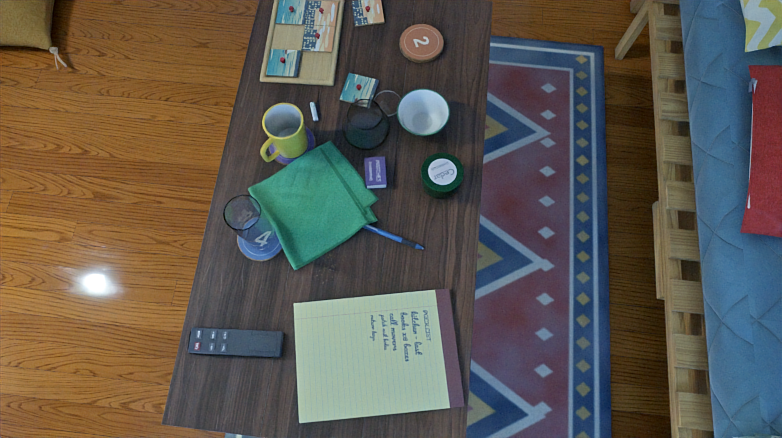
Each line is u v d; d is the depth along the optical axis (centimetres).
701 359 116.2
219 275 107.2
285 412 98.7
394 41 124.6
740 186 113.8
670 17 145.5
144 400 141.9
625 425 139.8
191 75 174.6
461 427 97.6
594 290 151.0
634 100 171.3
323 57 122.9
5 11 169.0
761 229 106.7
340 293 105.8
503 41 178.0
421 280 106.5
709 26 129.1
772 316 104.4
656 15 145.7
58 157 165.1
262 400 99.4
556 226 157.1
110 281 152.4
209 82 173.7
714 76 124.5
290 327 103.7
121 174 163.2
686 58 136.2
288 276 107.0
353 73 121.9
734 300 107.8
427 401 98.4
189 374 101.0
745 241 109.9
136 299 150.7
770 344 102.7
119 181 162.5
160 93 172.4
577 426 139.3
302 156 114.1
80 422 140.2
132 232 157.2
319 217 110.4
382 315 103.5
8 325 148.4
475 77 121.3
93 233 157.1
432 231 109.7
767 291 106.0
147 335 147.5
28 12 171.1
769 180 106.5
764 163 108.7
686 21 138.1
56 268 153.7
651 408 141.2
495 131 167.2
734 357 105.2
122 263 154.1
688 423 112.0
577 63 175.2
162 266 153.8
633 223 157.8
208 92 172.5
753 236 109.9
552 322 148.1
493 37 178.6
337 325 103.0
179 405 99.3
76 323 148.6
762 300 105.5
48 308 149.9
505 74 173.9
